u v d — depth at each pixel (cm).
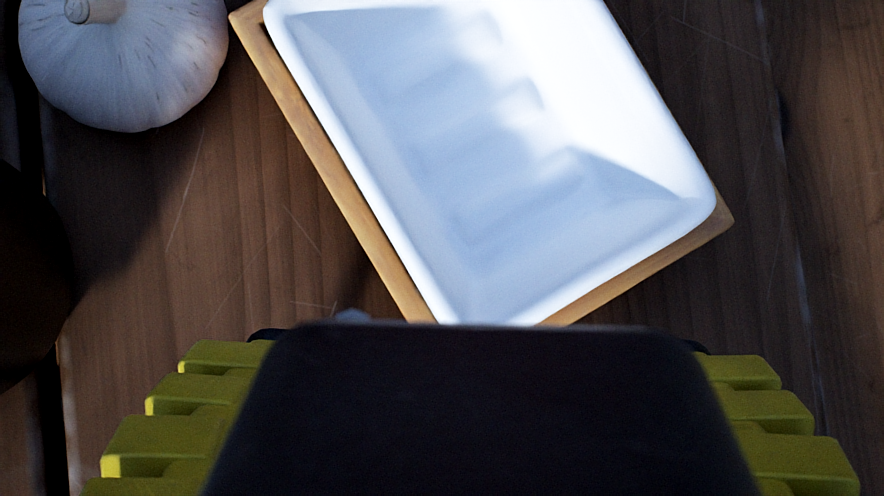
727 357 14.3
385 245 31.5
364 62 33.5
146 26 31.1
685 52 37.1
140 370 33.8
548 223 33.5
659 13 37.2
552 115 33.9
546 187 33.3
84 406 33.5
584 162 33.8
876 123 71.2
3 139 34.2
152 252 34.3
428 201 33.1
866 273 69.8
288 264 34.7
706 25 37.3
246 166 34.9
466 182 33.4
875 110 71.3
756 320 36.2
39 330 30.4
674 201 31.8
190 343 34.0
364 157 30.4
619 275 32.1
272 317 34.4
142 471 11.8
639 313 35.8
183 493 11.0
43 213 30.6
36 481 33.1
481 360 5.4
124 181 34.4
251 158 35.0
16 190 28.5
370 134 31.9
